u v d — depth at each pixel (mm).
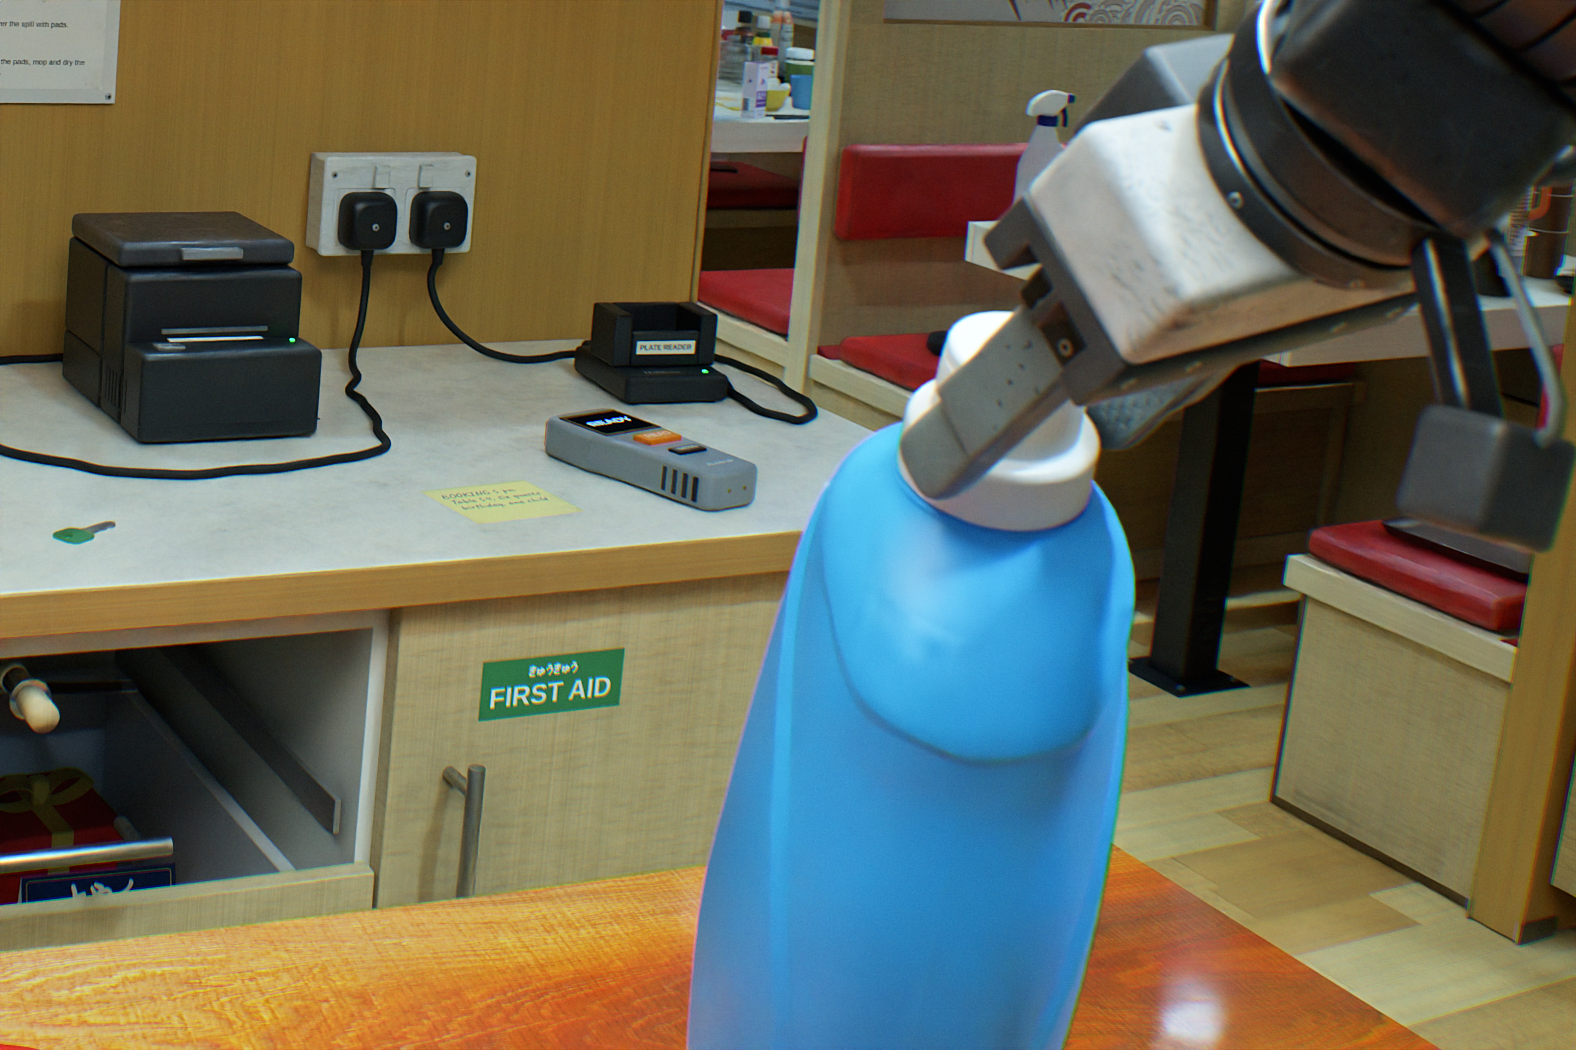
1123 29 4506
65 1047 1138
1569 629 2767
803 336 4329
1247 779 3332
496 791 1570
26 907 1466
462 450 1770
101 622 1429
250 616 1466
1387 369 4266
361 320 2012
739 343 4541
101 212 1978
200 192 2008
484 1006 1201
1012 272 3817
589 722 1590
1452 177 456
